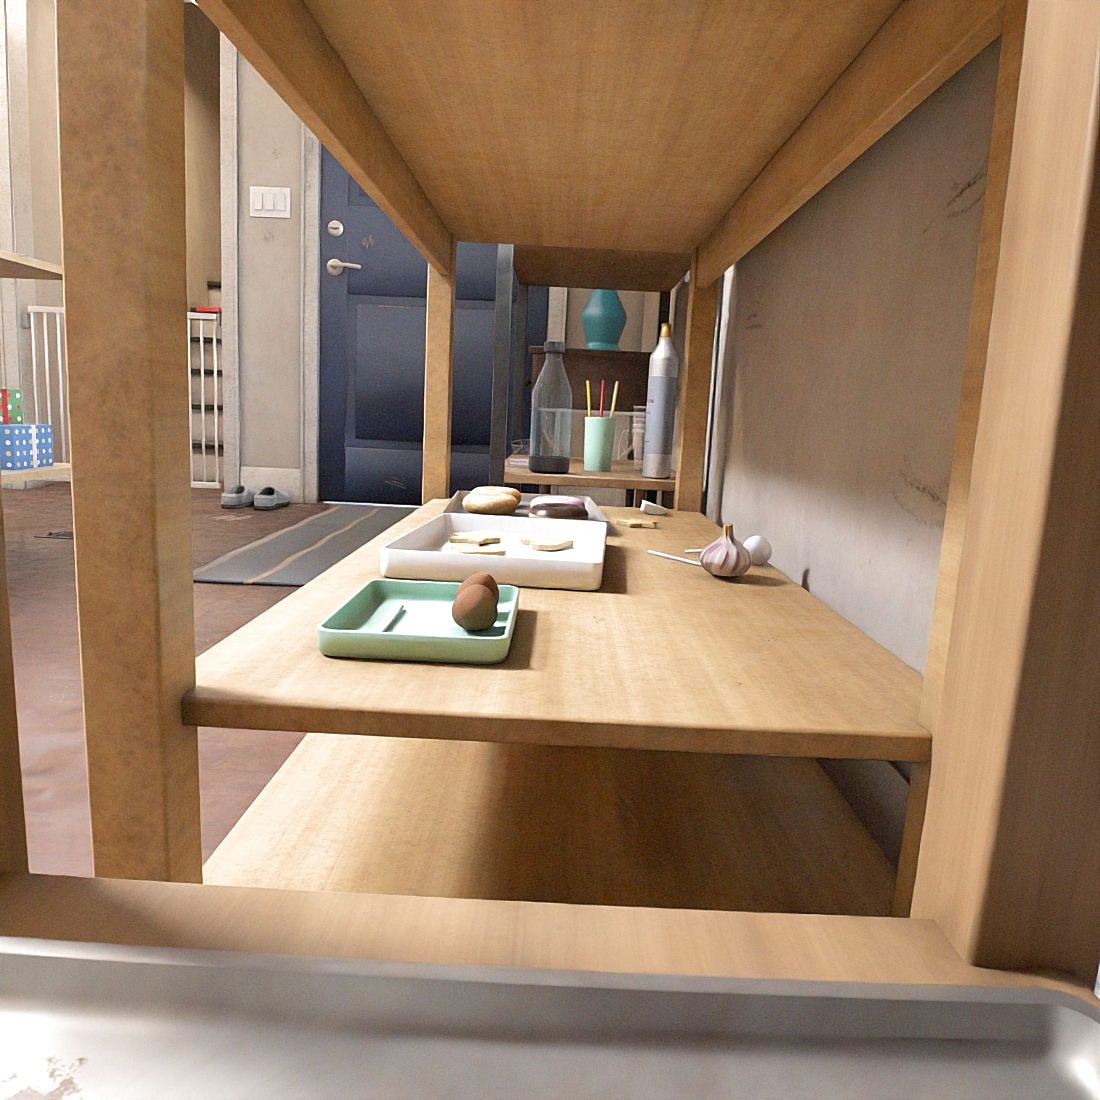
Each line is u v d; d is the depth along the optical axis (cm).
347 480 342.3
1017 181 28.4
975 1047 24.4
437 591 70.9
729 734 46.5
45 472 206.8
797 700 51.2
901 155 76.0
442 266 137.5
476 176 108.0
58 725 104.2
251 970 24.5
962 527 44.3
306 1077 22.6
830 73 70.2
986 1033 24.5
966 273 62.5
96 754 44.5
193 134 483.0
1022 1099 22.9
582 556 97.2
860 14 59.6
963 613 30.9
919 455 69.4
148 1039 23.6
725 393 154.8
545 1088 22.7
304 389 334.8
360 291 329.4
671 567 94.7
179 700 46.1
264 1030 24.1
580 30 64.8
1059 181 25.8
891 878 58.9
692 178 103.8
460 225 137.8
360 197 324.0
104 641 43.4
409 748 77.3
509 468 181.1
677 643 62.9
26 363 338.2
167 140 41.2
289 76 59.8
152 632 43.3
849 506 85.7
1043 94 26.9
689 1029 24.5
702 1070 23.6
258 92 316.7
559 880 56.7
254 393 336.4
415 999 24.5
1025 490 27.1
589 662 56.9
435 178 109.8
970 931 29.0
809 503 99.6
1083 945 28.8
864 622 80.0
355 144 79.0
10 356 332.8
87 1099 21.4
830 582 90.5
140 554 42.6
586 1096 22.5
